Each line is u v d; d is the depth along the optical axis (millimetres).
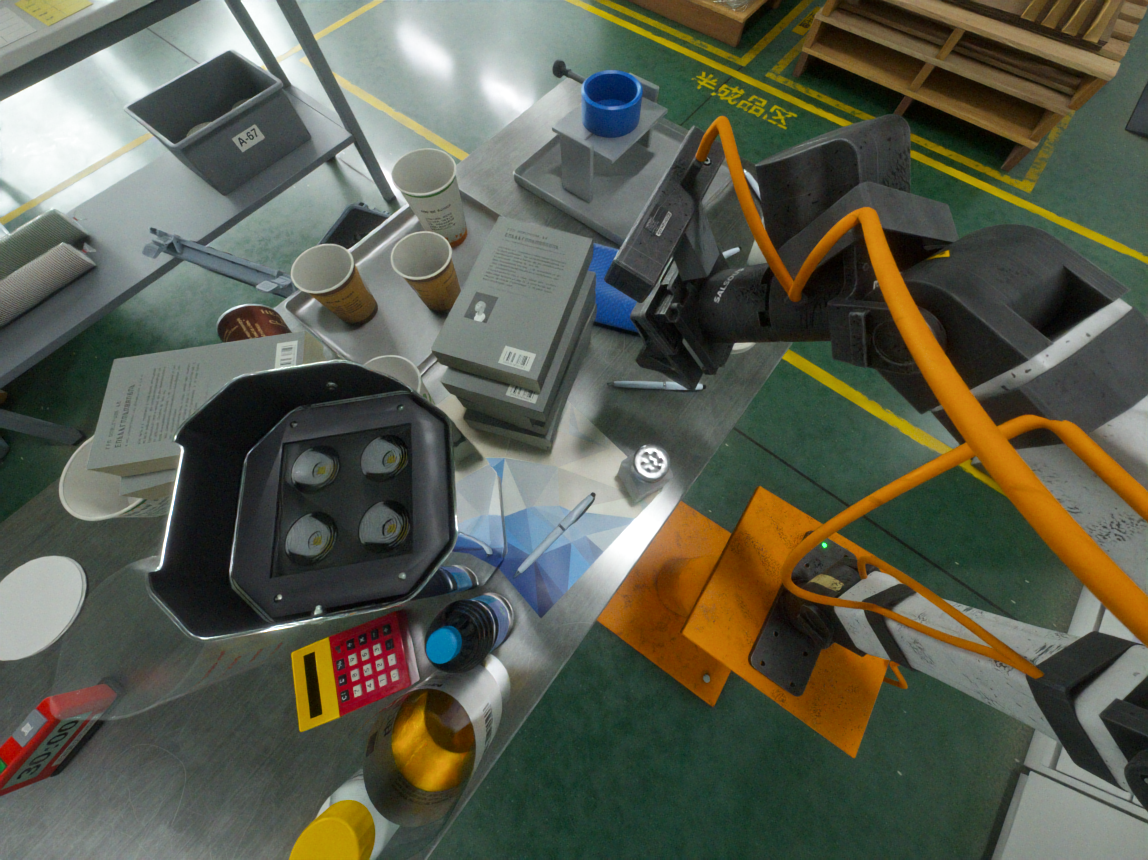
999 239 188
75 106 2006
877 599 360
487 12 2275
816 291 247
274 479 304
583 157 613
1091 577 82
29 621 460
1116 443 155
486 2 2311
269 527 292
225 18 2268
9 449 1373
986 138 1890
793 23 2223
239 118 1287
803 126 1926
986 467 95
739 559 559
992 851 992
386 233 651
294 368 278
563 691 1115
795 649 511
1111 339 160
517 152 732
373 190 1792
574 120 635
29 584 474
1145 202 1743
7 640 453
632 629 1158
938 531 1261
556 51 2144
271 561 284
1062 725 230
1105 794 877
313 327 598
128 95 2034
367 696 413
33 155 1883
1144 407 152
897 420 1393
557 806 1027
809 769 1051
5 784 368
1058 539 85
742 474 1329
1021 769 1049
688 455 529
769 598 541
